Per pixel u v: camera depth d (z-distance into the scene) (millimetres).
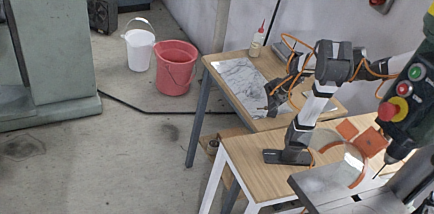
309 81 1794
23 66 2401
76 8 2165
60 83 2523
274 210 2334
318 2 1951
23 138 2550
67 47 2336
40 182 2338
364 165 836
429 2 1451
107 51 3222
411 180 1091
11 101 2613
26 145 2514
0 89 2680
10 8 2100
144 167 2470
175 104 2869
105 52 3211
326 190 1115
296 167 1399
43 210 2217
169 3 3638
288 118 1623
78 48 2368
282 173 1377
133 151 2549
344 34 1851
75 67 2467
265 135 1491
